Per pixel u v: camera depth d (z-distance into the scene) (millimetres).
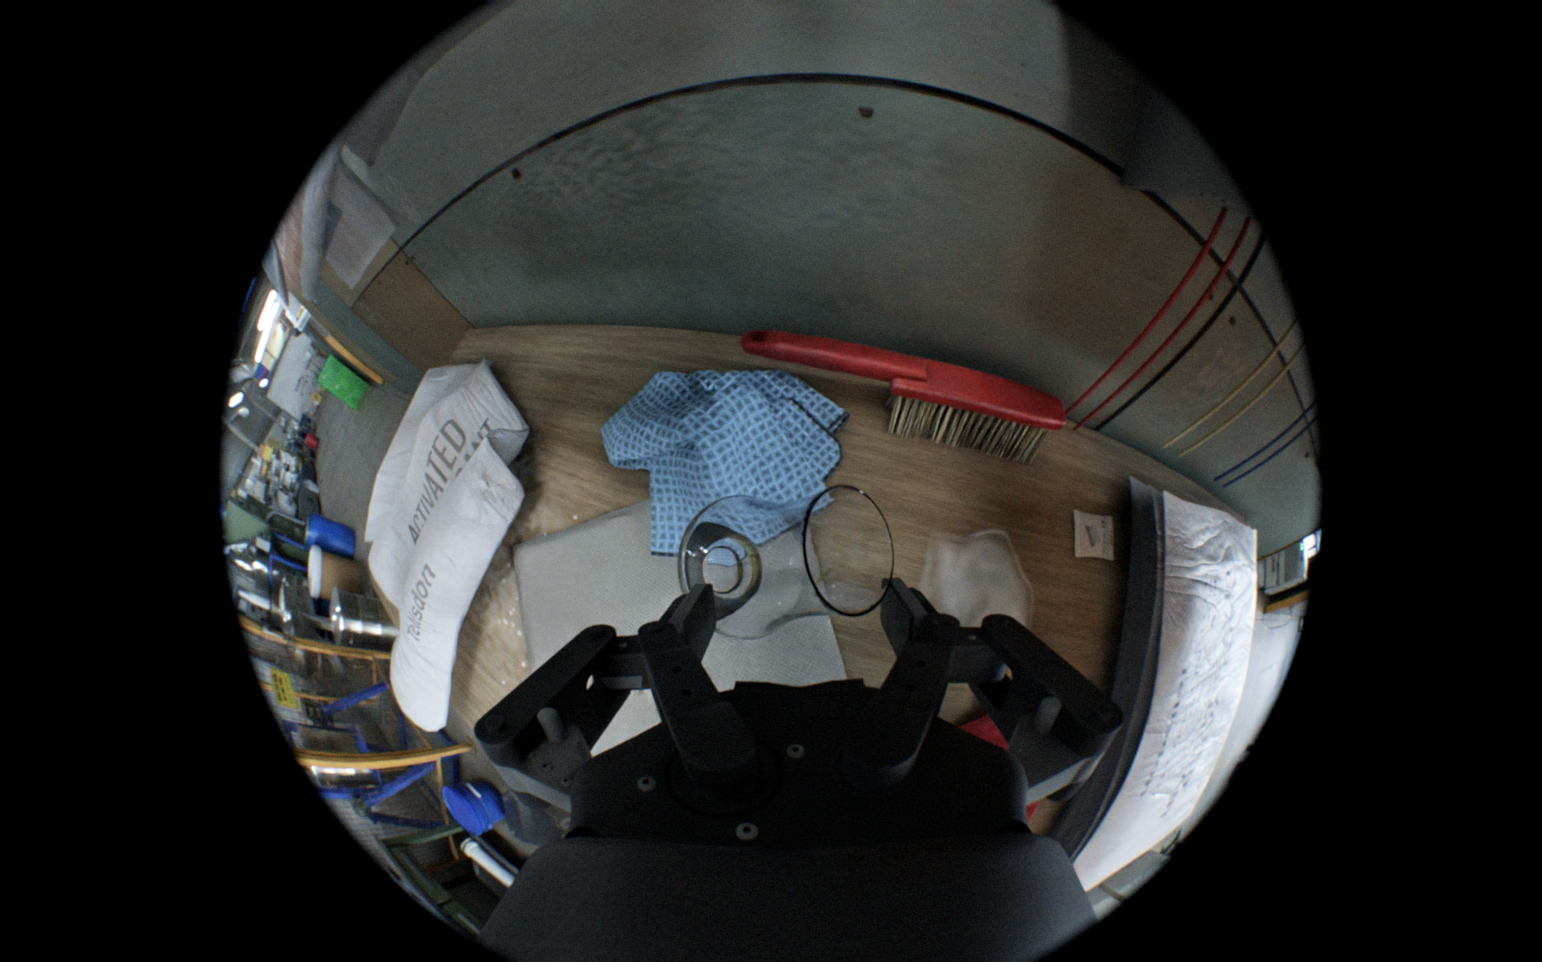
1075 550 226
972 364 274
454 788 568
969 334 244
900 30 51
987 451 272
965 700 205
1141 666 141
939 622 87
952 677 83
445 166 128
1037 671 56
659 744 50
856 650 233
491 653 256
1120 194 72
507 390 377
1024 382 263
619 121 133
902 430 289
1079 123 51
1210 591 110
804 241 218
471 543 226
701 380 297
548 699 56
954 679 82
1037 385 258
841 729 54
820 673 227
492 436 264
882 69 80
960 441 273
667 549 267
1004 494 257
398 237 208
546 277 313
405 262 269
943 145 114
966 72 63
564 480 313
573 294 339
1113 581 210
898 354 237
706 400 246
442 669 206
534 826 643
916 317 252
